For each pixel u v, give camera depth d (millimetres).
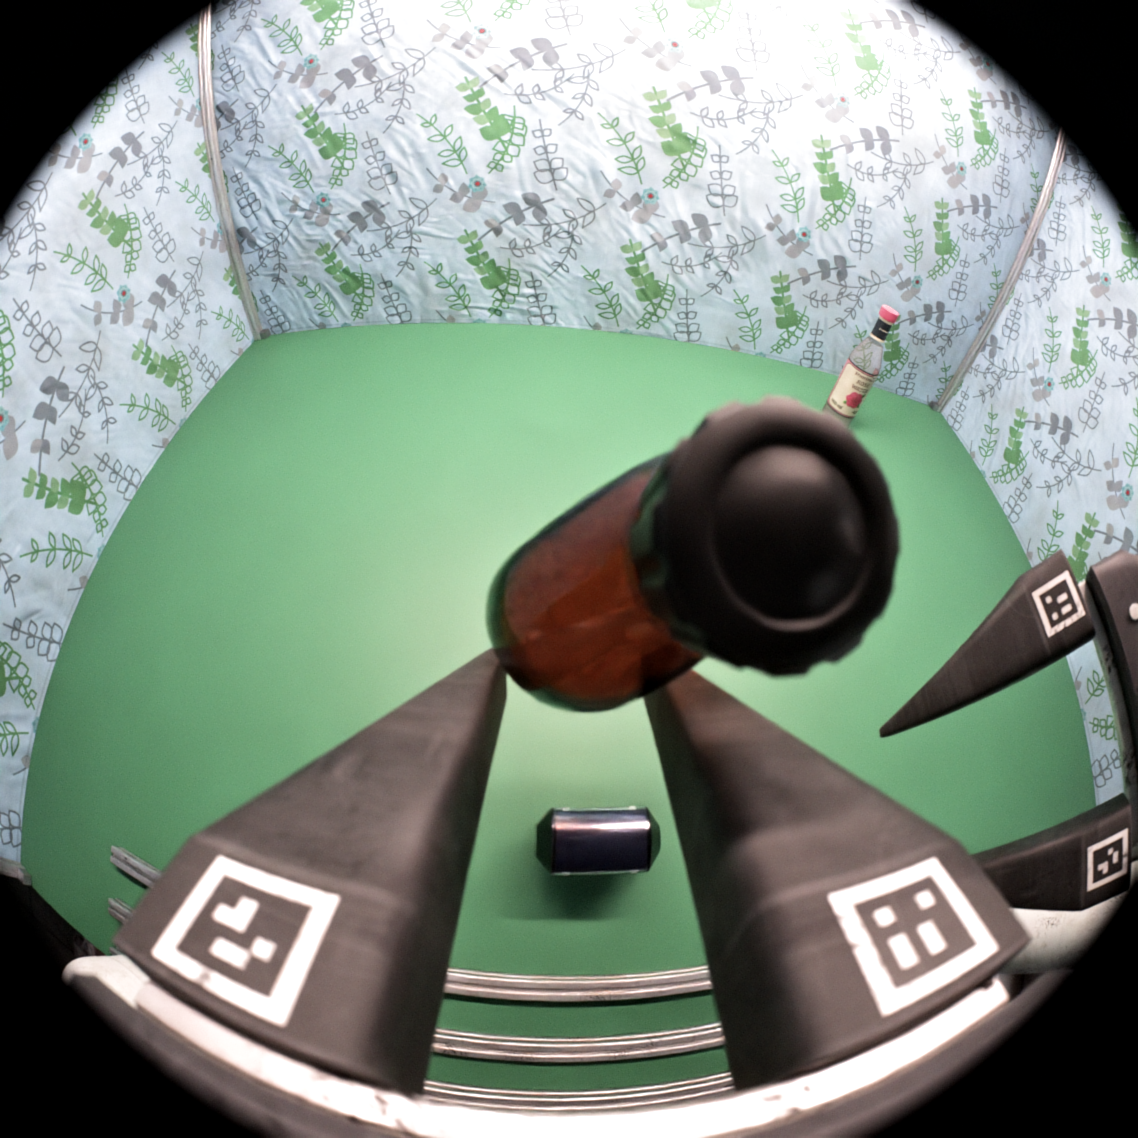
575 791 360
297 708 374
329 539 490
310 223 594
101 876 209
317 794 53
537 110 464
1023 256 442
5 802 168
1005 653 109
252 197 519
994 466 681
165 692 355
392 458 572
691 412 680
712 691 93
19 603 270
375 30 301
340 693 389
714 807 58
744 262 668
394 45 335
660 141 500
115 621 387
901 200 483
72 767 267
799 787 57
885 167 441
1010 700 415
